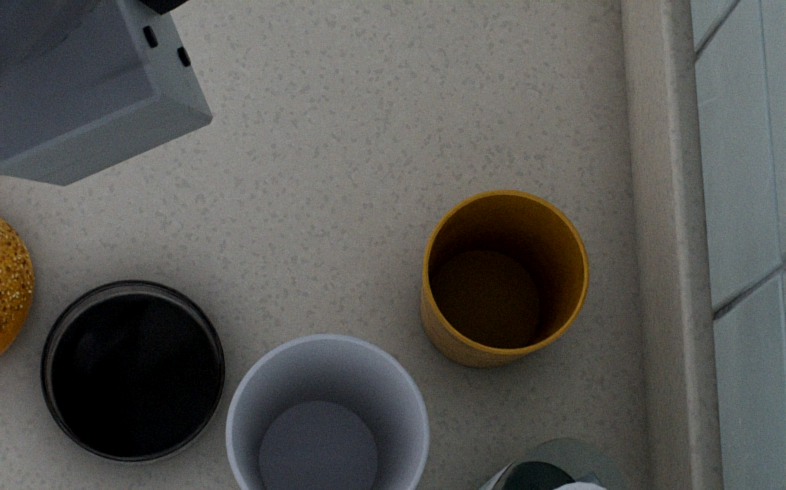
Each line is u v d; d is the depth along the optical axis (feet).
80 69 1.721
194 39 3.093
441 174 3.081
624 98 3.127
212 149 3.062
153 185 3.044
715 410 2.741
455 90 3.109
